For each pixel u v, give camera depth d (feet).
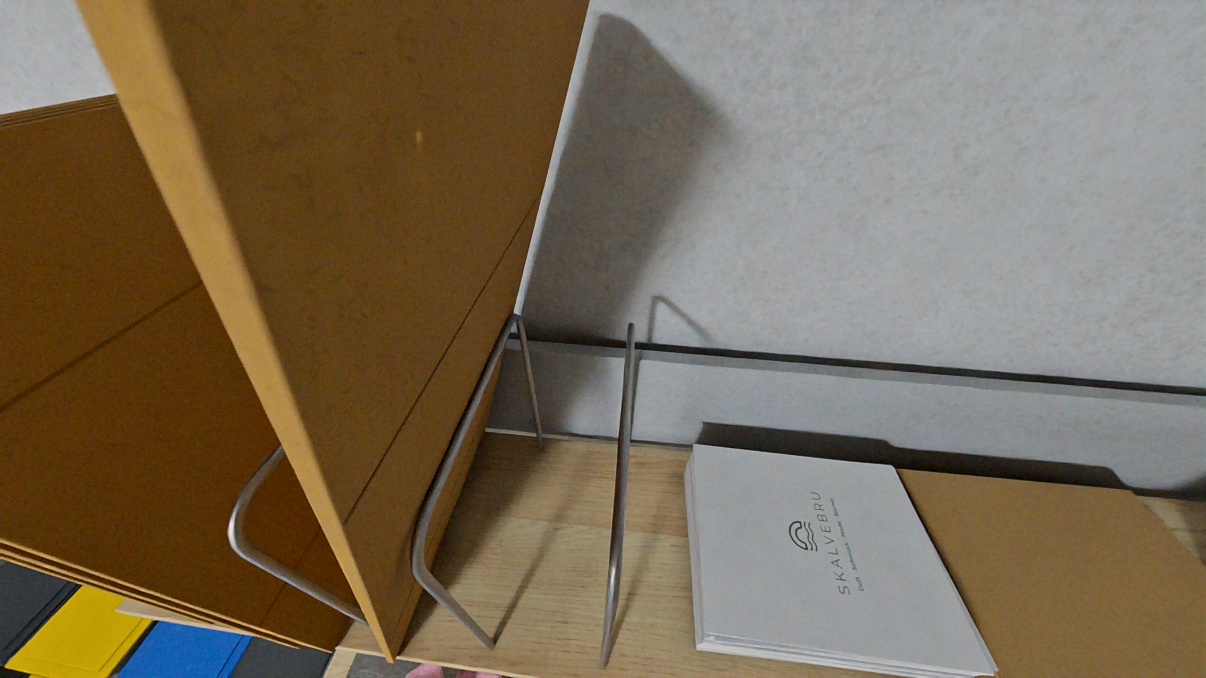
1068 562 1.335
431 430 0.627
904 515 1.390
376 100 0.203
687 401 1.695
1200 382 1.491
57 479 0.683
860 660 1.147
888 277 1.338
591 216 1.307
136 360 0.793
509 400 1.835
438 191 0.328
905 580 1.232
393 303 0.312
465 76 0.304
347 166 0.198
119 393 0.766
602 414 1.829
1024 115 0.984
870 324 1.480
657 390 1.667
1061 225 1.156
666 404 1.726
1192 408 1.406
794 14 0.905
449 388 0.661
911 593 1.204
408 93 0.231
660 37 0.962
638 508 1.651
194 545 0.889
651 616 1.360
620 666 1.255
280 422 0.237
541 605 1.381
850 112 1.024
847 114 1.028
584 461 1.817
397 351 0.357
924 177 1.110
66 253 0.697
